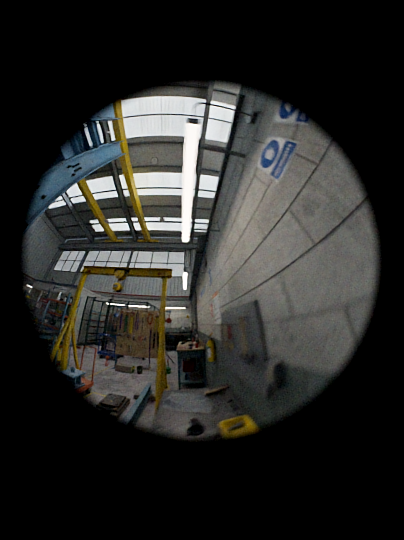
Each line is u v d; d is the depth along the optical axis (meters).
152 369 2.422
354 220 0.149
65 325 1.095
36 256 4.665
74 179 0.974
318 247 0.264
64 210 5.613
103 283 6.640
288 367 0.296
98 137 1.061
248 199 0.684
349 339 0.135
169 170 5.345
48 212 5.174
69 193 4.818
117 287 1.676
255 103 0.375
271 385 0.299
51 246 6.127
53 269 6.121
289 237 0.385
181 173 5.564
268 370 0.344
